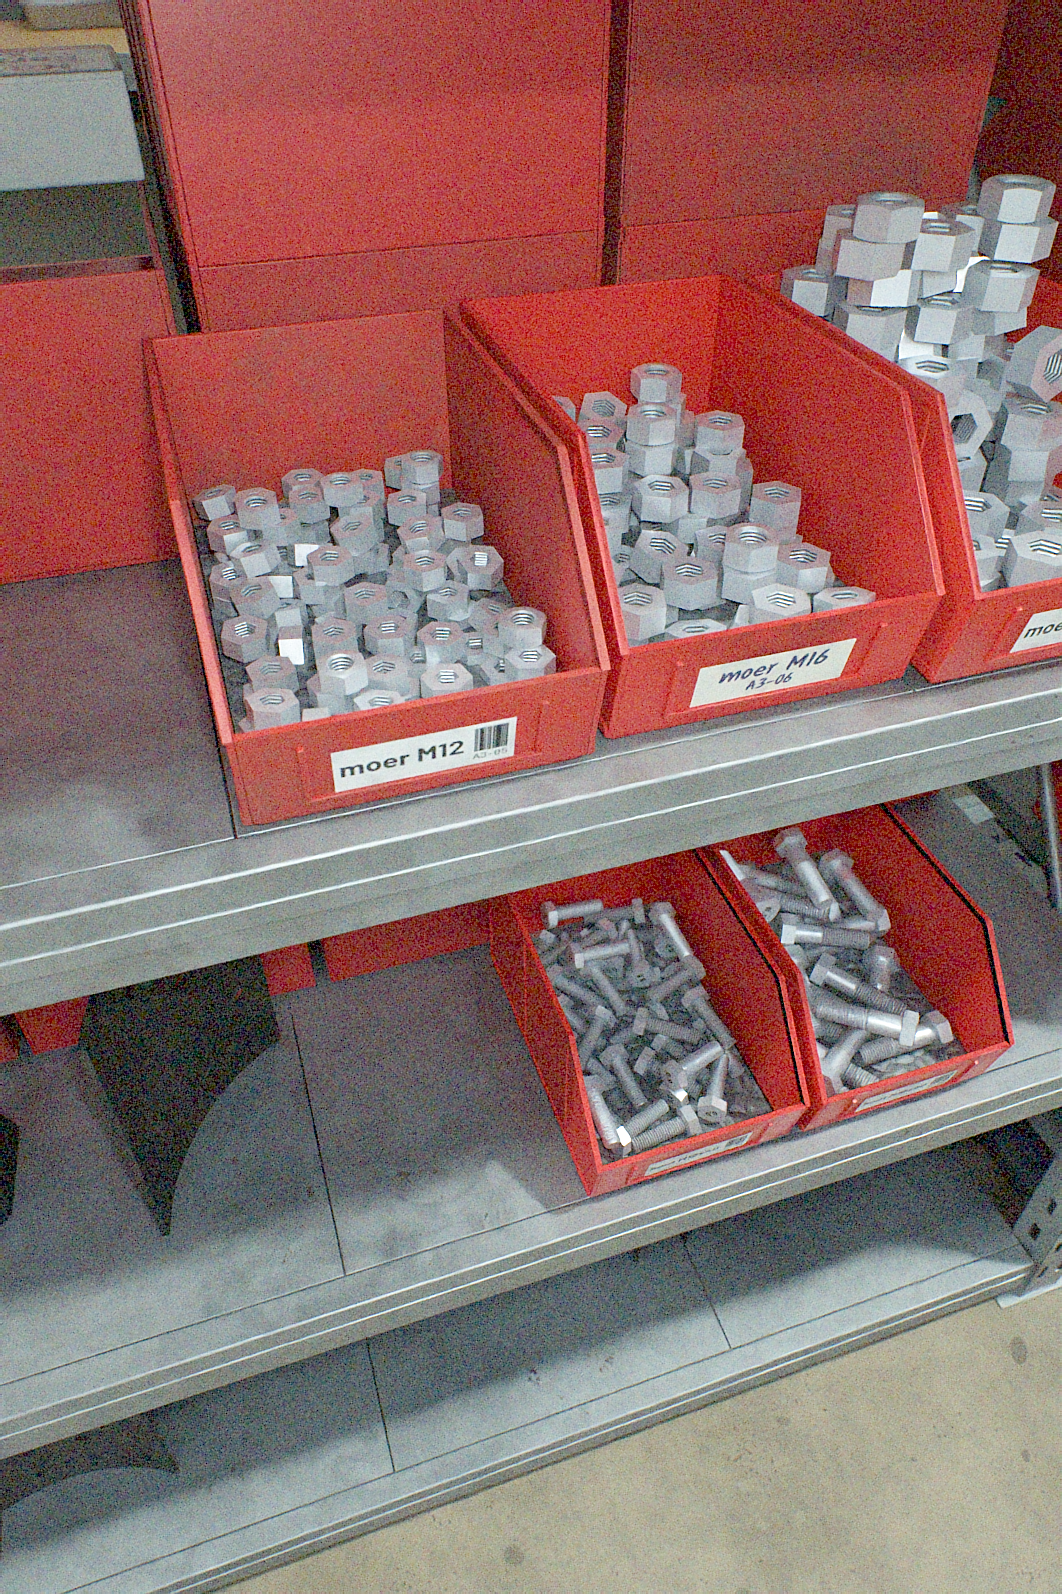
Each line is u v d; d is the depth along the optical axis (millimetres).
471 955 889
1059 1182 1001
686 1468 992
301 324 531
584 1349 1003
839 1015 771
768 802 497
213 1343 659
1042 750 541
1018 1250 1073
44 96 607
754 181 575
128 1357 653
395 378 562
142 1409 671
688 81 534
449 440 592
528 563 495
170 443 438
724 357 606
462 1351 1002
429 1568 935
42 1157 753
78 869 427
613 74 541
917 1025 751
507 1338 1011
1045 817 940
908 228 508
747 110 552
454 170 525
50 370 525
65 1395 638
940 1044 794
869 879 883
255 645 478
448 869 458
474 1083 797
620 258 579
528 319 572
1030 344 549
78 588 587
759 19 527
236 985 758
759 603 481
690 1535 953
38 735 491
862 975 857
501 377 477
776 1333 1014
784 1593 921
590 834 472
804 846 870
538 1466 971
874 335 535
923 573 476
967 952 777
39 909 410
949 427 464
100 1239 709
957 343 580
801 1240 1081
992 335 567
